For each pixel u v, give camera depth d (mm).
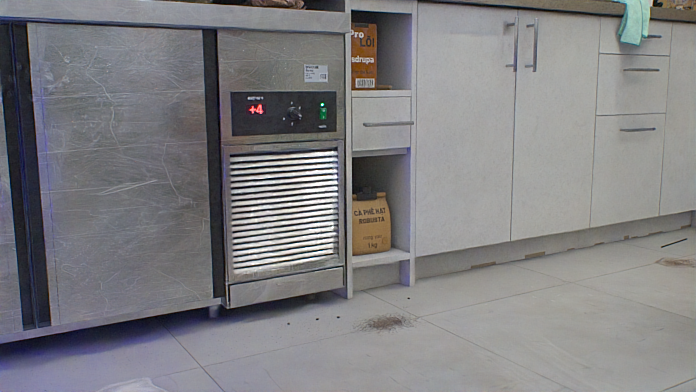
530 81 2141
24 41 1363
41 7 1318
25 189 1396
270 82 1629
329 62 1707
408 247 1979
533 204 2224
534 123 2175
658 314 1729
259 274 1683
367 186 1986
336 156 1774
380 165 2072
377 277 1991
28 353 1504
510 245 2271
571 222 2337
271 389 1310
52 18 1331
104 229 1467
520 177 2175
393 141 1889
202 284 1606
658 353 1472
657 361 1429
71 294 1449
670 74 2523
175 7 1455
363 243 1945
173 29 1488
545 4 2102
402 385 1323
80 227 1440
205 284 1610
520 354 1474
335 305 1825
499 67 2062
